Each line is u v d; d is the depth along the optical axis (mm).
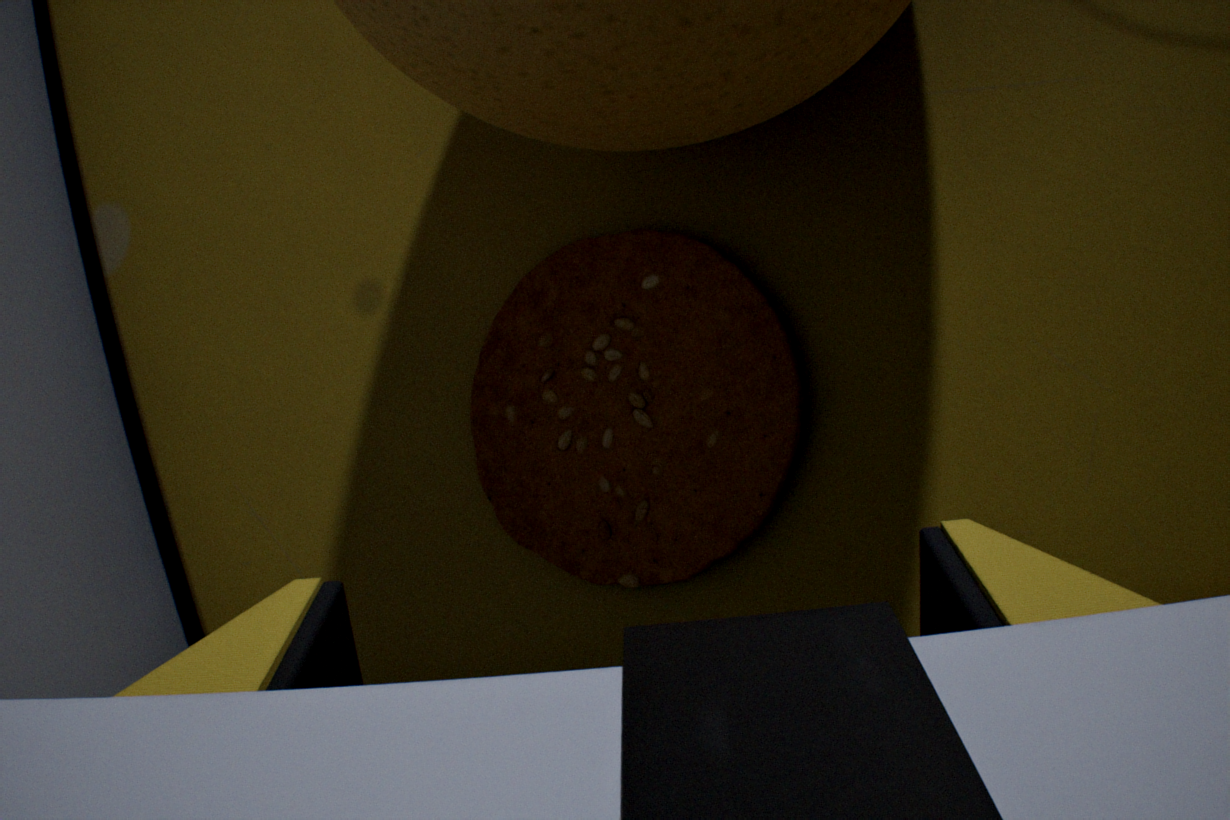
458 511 180
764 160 164
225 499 198
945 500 152
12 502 184
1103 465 144
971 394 151
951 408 152
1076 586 88
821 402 159
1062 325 147
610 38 114
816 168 161
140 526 210
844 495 157
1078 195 147
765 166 163
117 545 202
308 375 192
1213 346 139
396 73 188
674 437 163
